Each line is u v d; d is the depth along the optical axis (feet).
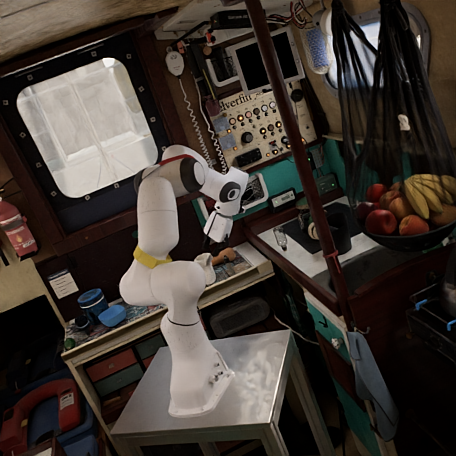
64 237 6.866
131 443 4.599
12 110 6.388
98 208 6.995
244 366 4.833
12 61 4.606
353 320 4.695
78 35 4.693
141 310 6.646
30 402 7.475
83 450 6.295
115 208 7.057
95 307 6.649
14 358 8.627
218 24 5.155
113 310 6.730
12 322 10.885
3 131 6.263
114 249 7.036
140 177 4.858
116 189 6.992
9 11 2.645
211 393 4.547
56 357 8.441
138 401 4.913
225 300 7.355
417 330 4.506
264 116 7.099
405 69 3.738
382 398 4.677
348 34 4.651
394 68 3.705
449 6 3.922
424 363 5.013
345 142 4.604
